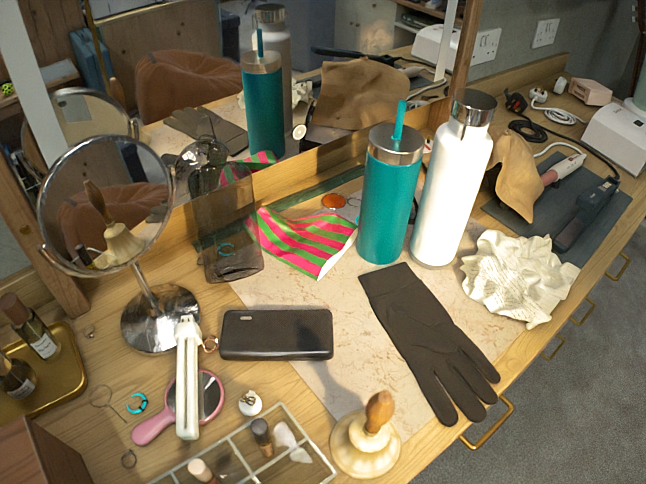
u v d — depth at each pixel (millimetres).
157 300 560
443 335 533
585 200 589
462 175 494
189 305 563
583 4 1117
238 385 496
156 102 458
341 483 416
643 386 1230
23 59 331
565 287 577
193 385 458
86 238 391
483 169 498
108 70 398
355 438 401
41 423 437
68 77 373
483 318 568
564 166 777
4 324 530
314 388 495
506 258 632
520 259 628
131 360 512
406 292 591
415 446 445
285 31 507
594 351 1346
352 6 544
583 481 1024
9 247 495
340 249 630
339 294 596
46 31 331
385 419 339
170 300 562
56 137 402
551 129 957
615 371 1283
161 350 514
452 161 486
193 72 465
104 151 373
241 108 540
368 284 602
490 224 707
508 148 659
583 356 1334
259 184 713
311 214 713
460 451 1124
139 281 486
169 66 441
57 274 491
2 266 502
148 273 616
